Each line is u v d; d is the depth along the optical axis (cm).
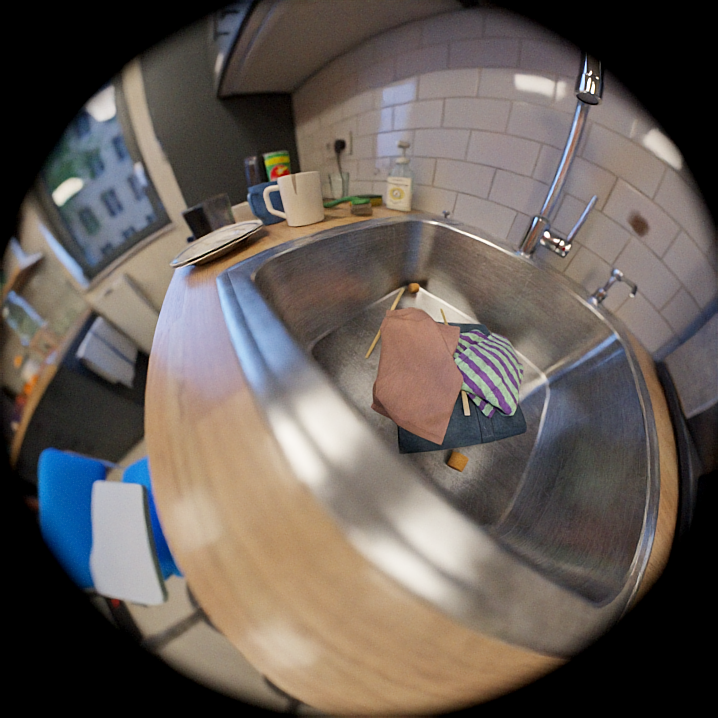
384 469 5.7
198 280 16.4
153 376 7.8
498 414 21.6
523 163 14.4
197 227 29.8
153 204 42.1
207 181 35.0
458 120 15.4
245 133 29.9
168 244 61.5
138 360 70.0
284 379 8.0
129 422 51.2
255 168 30.8
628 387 7.3
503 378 20.7
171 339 10.1
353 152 36.3
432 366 25.3
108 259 34.8
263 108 25.1
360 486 5.3
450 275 33.6
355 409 7.4
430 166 27.4
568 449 12.2
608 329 12.5
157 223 51.2
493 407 21.8
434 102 14.4
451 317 35.6
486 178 21.5
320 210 26.0
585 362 16.8
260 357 8.7
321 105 26.2
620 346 10.4
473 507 14.9
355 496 5.0
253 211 25.4
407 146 23.3
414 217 30.4
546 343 23.4
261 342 9.4
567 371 20.4
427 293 40.7
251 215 33.8
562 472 10.8
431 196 33.0
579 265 17.3
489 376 21.1
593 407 11.8
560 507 7.8
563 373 21.3
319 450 6.0
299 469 5.5
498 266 24.7
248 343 9.2
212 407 7.1
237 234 25.2
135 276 53.2
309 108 28.6
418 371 25.4
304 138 41.1
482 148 17.4
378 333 32.0
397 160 26.3
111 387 39.5
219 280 14.7
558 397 20.3
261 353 8.9
